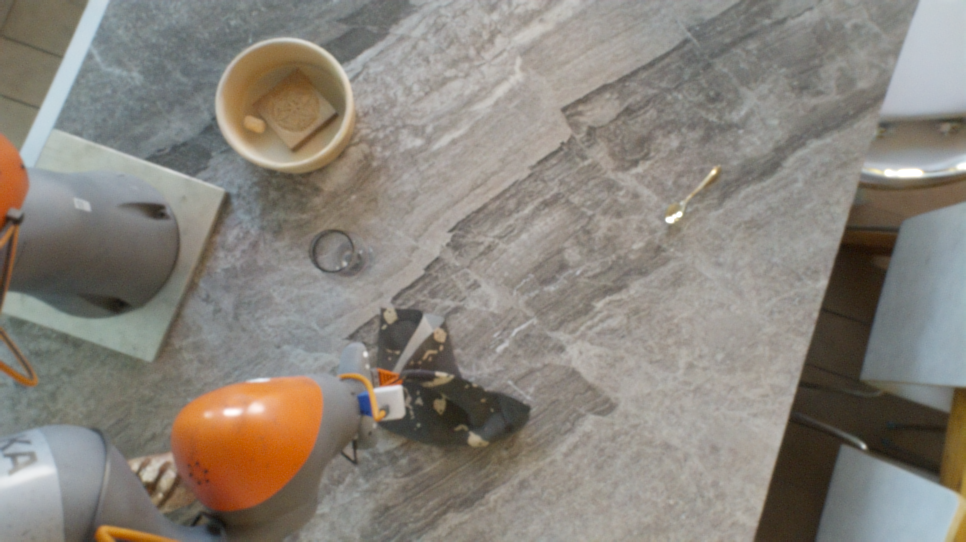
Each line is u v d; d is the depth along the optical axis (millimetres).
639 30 1060
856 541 1128
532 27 1061
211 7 1064
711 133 1040
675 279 1012
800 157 1035
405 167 1033
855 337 1784
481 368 996
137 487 522
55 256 807
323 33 1059
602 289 1010
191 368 996
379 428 985
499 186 1030
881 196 1830
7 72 1868
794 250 1018
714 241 1019
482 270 1014
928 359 1098
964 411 1039
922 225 1258
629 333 1002
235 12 1063
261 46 985
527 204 1026
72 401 990
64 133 1024
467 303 1007
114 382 993
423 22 1062
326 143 1029
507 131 1040
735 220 1023
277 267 1014
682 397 991
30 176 812
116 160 1018
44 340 1001
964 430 1030
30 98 1860
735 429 986
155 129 1040
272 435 579
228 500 577
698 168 1033
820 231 1021
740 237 1020
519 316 1005
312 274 1013
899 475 1078
